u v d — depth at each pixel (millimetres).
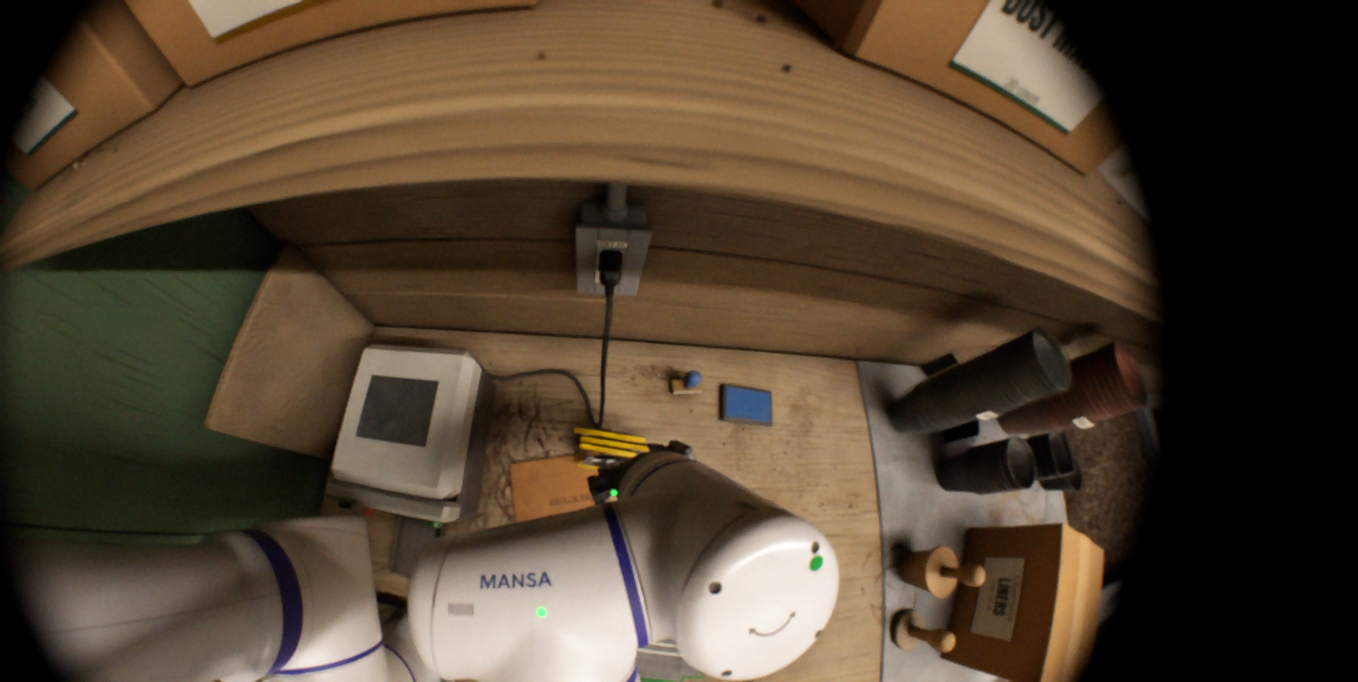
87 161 104
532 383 675
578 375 679
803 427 619
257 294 425
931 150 61
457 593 172
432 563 189
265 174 79
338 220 425
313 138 70
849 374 657
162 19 72
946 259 350
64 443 187
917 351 597
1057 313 368
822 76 73
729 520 157
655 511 199
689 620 137
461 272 533
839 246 381
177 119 92
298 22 90
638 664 470
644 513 199
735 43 79
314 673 258
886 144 60
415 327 787
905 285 420
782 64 74
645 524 191
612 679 159
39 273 156
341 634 297
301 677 250
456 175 83
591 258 402
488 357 700
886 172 63
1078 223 54
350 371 661
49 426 172
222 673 173
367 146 74
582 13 89
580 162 77
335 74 81
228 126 77
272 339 452
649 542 182
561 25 84
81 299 203
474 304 625
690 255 448
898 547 510
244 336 399
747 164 71
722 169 74
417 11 92
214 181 79
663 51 75
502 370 688
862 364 665
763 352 685
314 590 279
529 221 420
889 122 64
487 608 167
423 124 69
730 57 74
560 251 470
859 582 494
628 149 73
